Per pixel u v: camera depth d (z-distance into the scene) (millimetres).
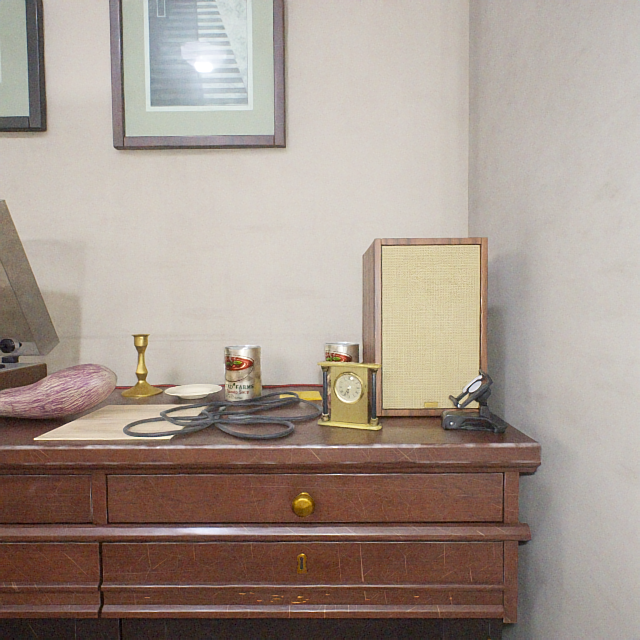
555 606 687
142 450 612
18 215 1100
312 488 643
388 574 646
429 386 750
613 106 540
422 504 642
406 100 1078
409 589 641
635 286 505
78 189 1096
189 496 646
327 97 1079
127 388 1048
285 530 636
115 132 1065
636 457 505
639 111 496
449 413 685
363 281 955
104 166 1092
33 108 1065
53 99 1087
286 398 865
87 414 783
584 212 602
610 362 550
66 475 647
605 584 563
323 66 1077
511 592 645
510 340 846
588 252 594
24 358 1115
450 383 749
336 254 1095
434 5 1068
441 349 747
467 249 740
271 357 1107
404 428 686
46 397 709
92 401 731
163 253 1100
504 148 866
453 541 645
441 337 746
